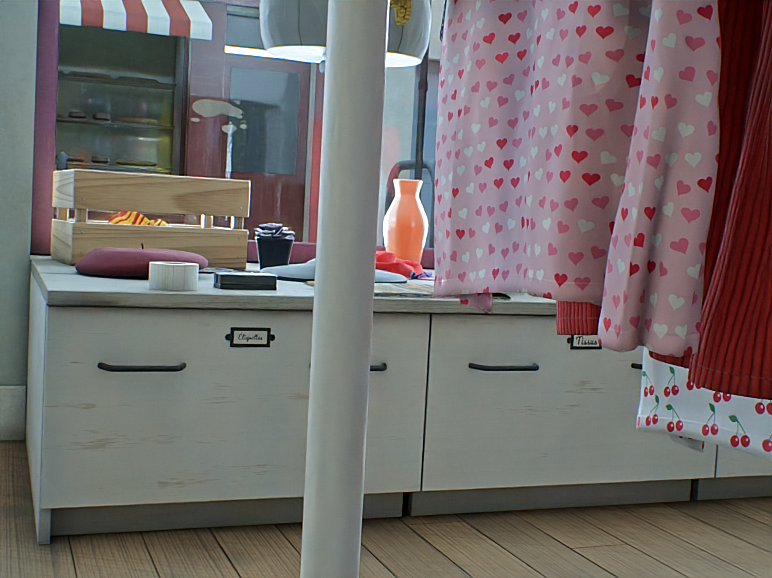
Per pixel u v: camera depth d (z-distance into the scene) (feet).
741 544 5.933
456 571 5.212
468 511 6.270
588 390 6.267
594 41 1.585
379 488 5.838
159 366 5.234
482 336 5.986
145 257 6.083
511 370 5.941
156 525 5.610
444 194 2.025
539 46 1.713
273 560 5.229
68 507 5.249
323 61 6.868
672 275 1.416
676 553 5.700
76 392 5.213
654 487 6.733
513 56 1.840
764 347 1.563
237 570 5.058
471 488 6.043
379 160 1.624
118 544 5.346
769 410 1.990
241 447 5.537
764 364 1.566
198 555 5.245
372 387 5.773
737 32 1.650
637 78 1.575
